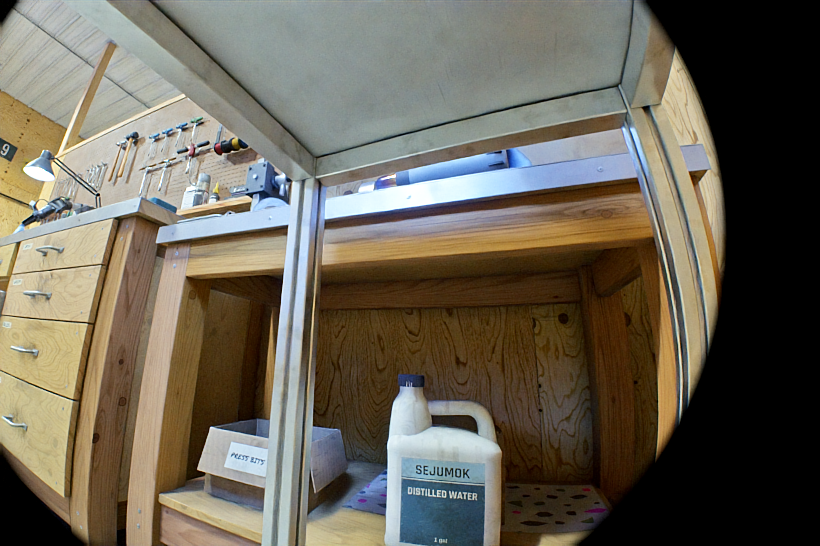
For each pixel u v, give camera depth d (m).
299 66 0.364
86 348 0.792
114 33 0.279
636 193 0.447
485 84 0.370
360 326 1.166
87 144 2.623
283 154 0.461
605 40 0.293
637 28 0.255
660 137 0.308
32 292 0.915
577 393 0.837
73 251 0.948
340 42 0.332
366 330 1.152
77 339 0.802
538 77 0.352
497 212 0.529
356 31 0.318
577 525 0.498
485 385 0.945
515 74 0.352
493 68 0.348
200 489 0.692
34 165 1.520
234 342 1.184
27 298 1.005
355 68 0.363
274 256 0.691
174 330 0.745
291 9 0.298
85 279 0.869
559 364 0.880
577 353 0.869
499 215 0.527
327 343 1.197
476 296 0.991
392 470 0.527
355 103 0.414
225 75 0.369
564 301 0.885
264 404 1.119
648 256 0.452
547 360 0.897
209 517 0.574
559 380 0.867
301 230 0.502
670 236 0.278
